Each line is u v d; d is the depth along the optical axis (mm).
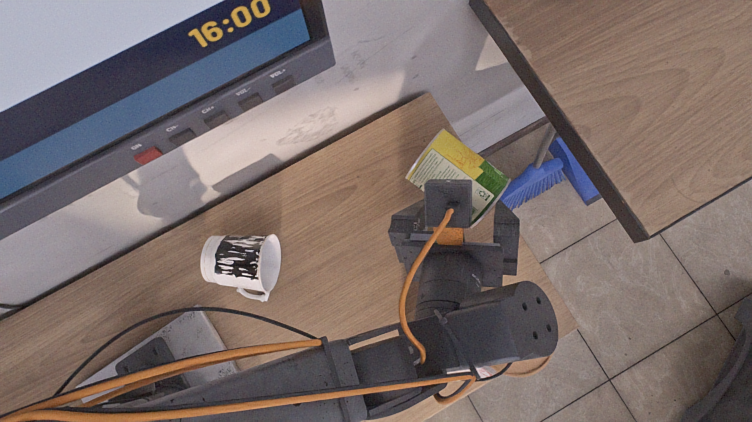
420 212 507
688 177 495
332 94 615
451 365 369
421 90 760
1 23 160
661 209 489
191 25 205
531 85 540
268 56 253
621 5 540
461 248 438
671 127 507
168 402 271
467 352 356
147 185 580
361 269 685
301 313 675
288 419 300
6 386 667
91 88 208
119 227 644
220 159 617
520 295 352
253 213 708
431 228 695
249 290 684
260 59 251
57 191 259
